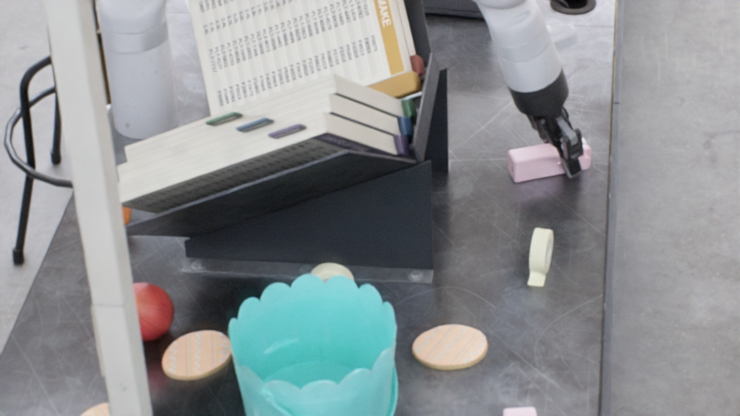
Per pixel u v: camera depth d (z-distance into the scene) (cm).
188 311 224.8
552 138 239.2
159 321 216.4
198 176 206.9
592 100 260.3
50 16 159.4
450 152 250.9
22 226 394.5
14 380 215.5
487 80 265.6
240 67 241.4
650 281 385.6
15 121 402.2
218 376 214.8
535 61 229.7
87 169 168.9
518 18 226.4
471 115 258.2
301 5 239.0
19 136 439.2
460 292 226.0
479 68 268.3
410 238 226.9
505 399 209.8
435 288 226.8
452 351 215.8
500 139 253.1
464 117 257.9
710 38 464.8
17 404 212.1
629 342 369.9
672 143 427.1
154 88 252.0
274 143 203.2
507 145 251.8
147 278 230.5
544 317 221.5
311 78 236.9
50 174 425.7
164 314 216.8
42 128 441.7
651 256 392.6
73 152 167.9
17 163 388.5
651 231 399.8
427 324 221.2
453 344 216.7
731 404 353.9
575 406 208.5
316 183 214.6
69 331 222.5
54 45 161.1
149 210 217.3
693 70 452.7
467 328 219.2
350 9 236.0
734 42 462.8
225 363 216.1
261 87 239.7
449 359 214.7
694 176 416.0
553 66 231.7
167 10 285.4
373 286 227.6
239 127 206.0
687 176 416.1
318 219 226.9
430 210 224.0
